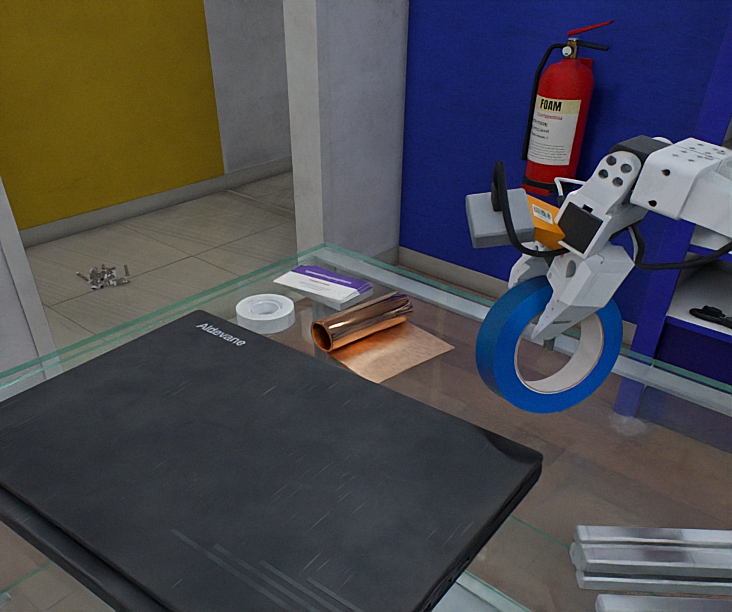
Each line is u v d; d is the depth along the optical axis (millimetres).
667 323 1783
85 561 423
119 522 439
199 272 2730
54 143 2815
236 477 475
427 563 414
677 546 432
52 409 538
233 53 3275
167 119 3149
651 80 1902
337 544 425
